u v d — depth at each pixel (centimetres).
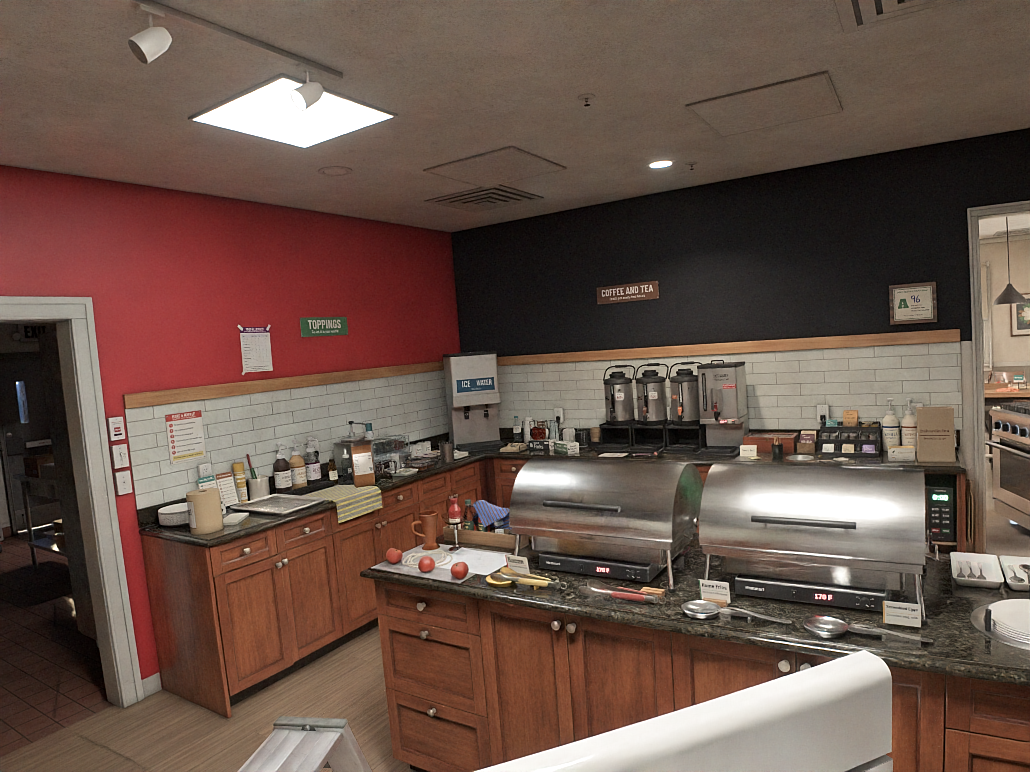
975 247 373.2
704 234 459.0
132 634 332.3
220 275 384.9
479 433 533.5
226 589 315.6
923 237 388.3
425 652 243.4
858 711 100.7
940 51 243.1
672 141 346.2
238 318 394.7
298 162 332.3
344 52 214.1
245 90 236.5
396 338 513.4
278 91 238.4
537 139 326.7
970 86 283.3
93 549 323.4
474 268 566.2
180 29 188.1
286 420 422.1
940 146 378.2
